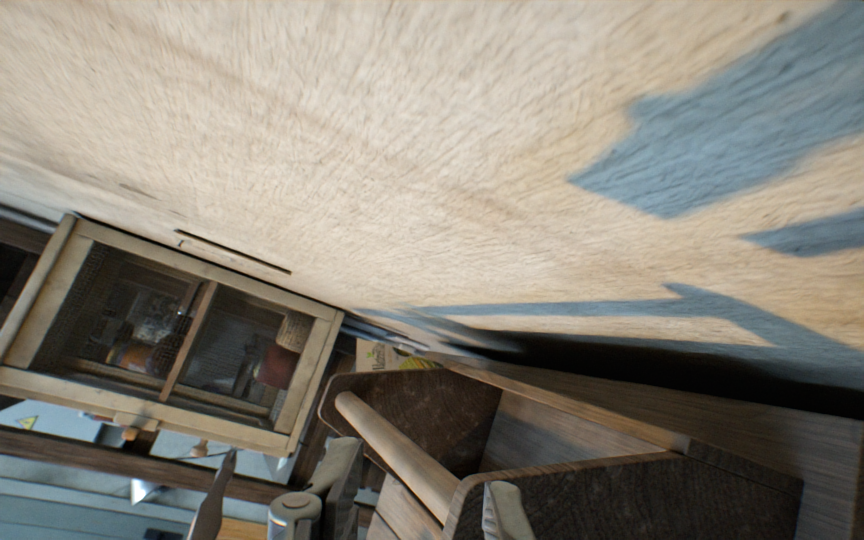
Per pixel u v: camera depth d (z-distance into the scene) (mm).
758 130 148
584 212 235
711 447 330
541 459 575
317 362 969
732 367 439
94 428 2295
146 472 1192
